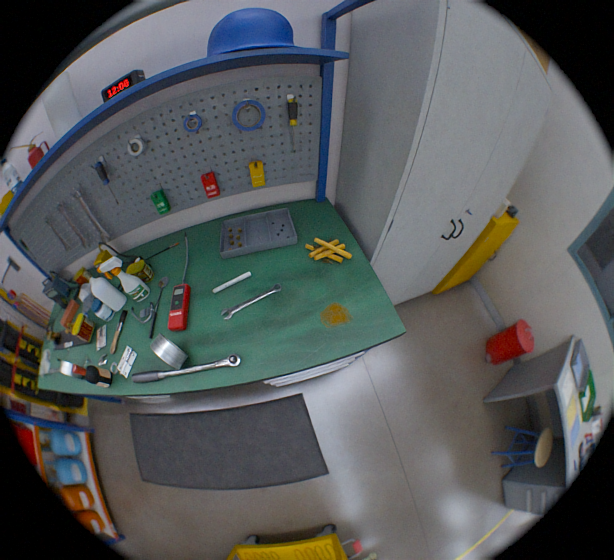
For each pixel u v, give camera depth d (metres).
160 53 0.176
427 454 0.807
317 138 0.624
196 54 0.241
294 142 0.576
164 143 0.437
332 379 1.163
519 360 1.009
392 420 0.986
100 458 0.509
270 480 0.760
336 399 1.088
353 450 0.888
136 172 0.462
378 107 0.398
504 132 0.303
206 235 0.763
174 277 0.635
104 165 0.377
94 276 0.636
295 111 0.474
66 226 0.400
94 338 0.457
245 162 0.629
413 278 1.082
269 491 0.714
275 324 0.547
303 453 0.880
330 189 0.897
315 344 0.515
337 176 0.841
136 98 0.228
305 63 0.356
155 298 0.581
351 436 0.944
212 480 0.708
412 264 0.915
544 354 0.701
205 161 0.565
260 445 0.899
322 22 0.227
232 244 0.717
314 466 0.829
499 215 0.778
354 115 0.522
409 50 0.185
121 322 0.500
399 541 0.386
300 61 0.324
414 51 0.177
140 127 0.343
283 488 0.734
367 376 1.169
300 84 0.425
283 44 0.211
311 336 0.528
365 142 0.536
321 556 0.314
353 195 0.751
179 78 0.239
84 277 0.580
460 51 0.119
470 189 0.536
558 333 0.615
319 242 0.637
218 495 0.647
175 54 0.207
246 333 0.528
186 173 0.570
